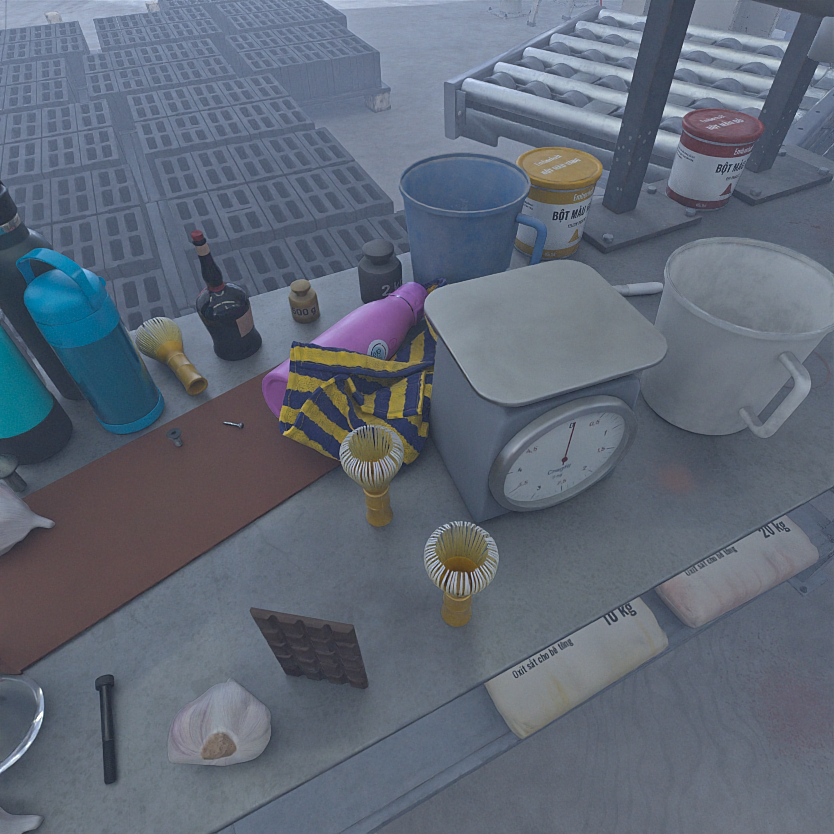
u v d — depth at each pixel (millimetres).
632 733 1170
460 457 531
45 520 536
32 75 3137
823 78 1604
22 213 2114
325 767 408
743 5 2578
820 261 840
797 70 894
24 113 2744
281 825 925
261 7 4120
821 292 552
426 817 1079
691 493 564
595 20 2094
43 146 2470
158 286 1732
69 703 440
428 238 688
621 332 451
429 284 727
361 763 983
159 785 402
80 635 476
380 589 500
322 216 2011
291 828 922
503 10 5096
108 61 3291
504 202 756
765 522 540
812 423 624
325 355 579
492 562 398
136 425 622
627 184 883
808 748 1147
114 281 1754
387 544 530
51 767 410
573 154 819
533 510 530
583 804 1089
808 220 921
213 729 384
